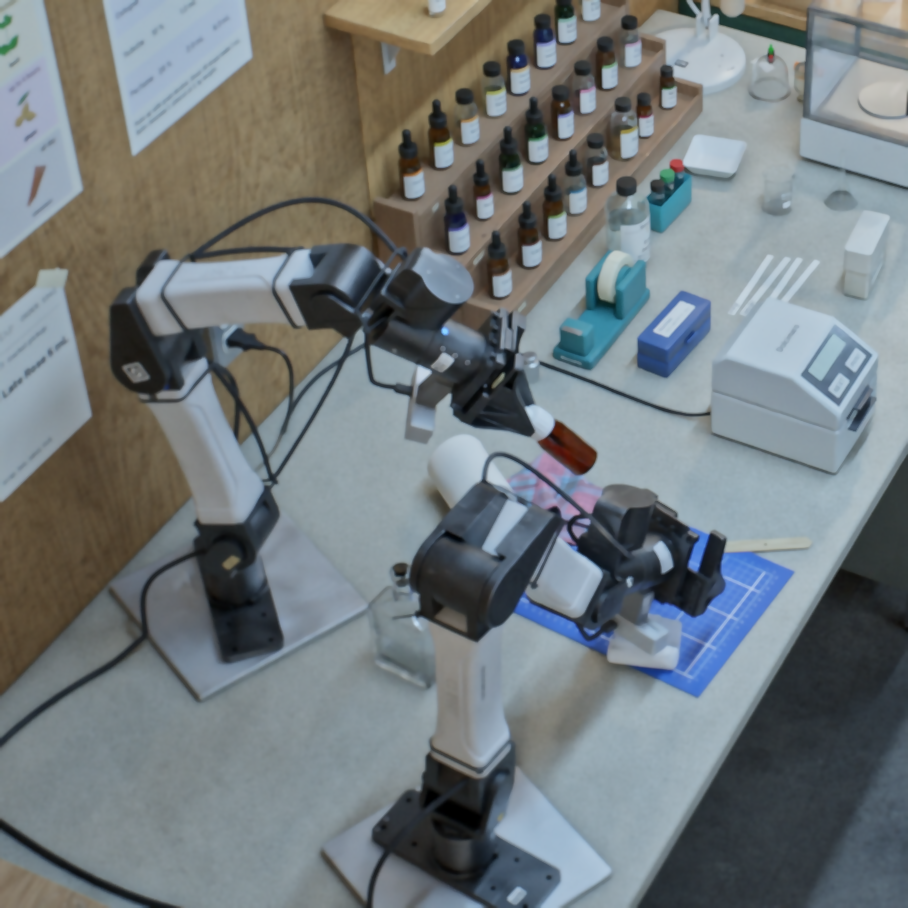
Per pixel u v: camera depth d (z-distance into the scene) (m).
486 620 2.016
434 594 2.036
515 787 2.327
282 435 2.749
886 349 2.921
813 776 3.300
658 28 3.520
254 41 2.520
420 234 2.869
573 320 2.858
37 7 2.152
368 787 2.330
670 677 2.461
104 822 2.283
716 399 2.736
